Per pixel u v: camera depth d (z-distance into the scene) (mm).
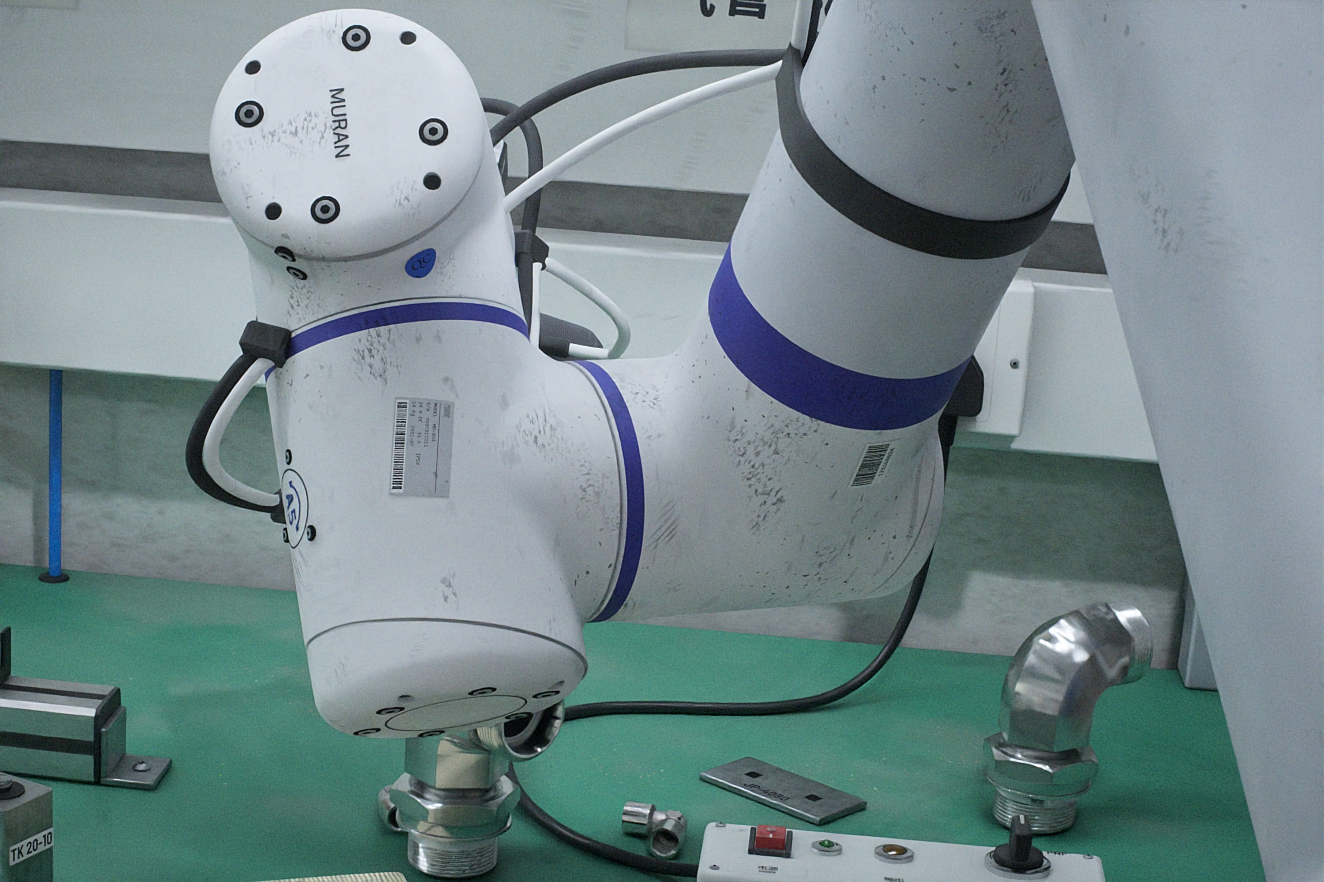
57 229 1504
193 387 1598
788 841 1148
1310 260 415
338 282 924
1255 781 435
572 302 1490
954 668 1543
